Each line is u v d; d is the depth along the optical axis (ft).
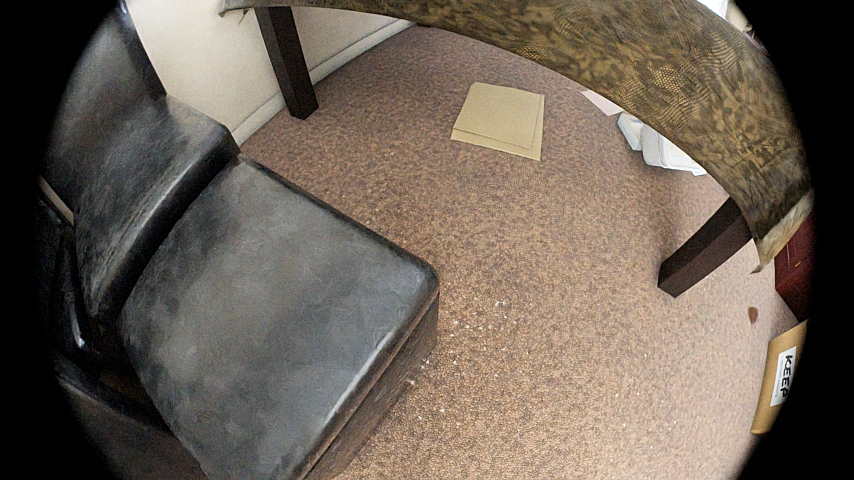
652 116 1.375
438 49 4.400
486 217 2.890
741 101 0.813
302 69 3.126
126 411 0.855
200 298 1.053
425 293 1.123
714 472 1.355
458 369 2.278
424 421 2.094
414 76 4.001
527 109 3.583
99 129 1.285
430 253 2.736
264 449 0.810
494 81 3.928
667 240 2.723
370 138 3.414
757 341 1.980
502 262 2.679
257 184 1.337
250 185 1.336
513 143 3.292
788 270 1.969
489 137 3.350
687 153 1.378
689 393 1.934
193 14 1.830
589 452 1.858
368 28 4.228
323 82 4.058
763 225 1.009
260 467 0.776
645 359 2.179
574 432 1.964
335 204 3.004
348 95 3.845
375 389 1.168
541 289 2.552
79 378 0.613
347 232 1.203
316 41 3.604
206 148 1.370
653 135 2.850
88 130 1.168
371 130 3.478
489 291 2.563
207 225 1.229
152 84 1.623
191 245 1.180
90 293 0.919
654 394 2.009
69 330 0.792
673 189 3.053
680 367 2.081
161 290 1.074
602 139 3.407
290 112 3.641
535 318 2.438
